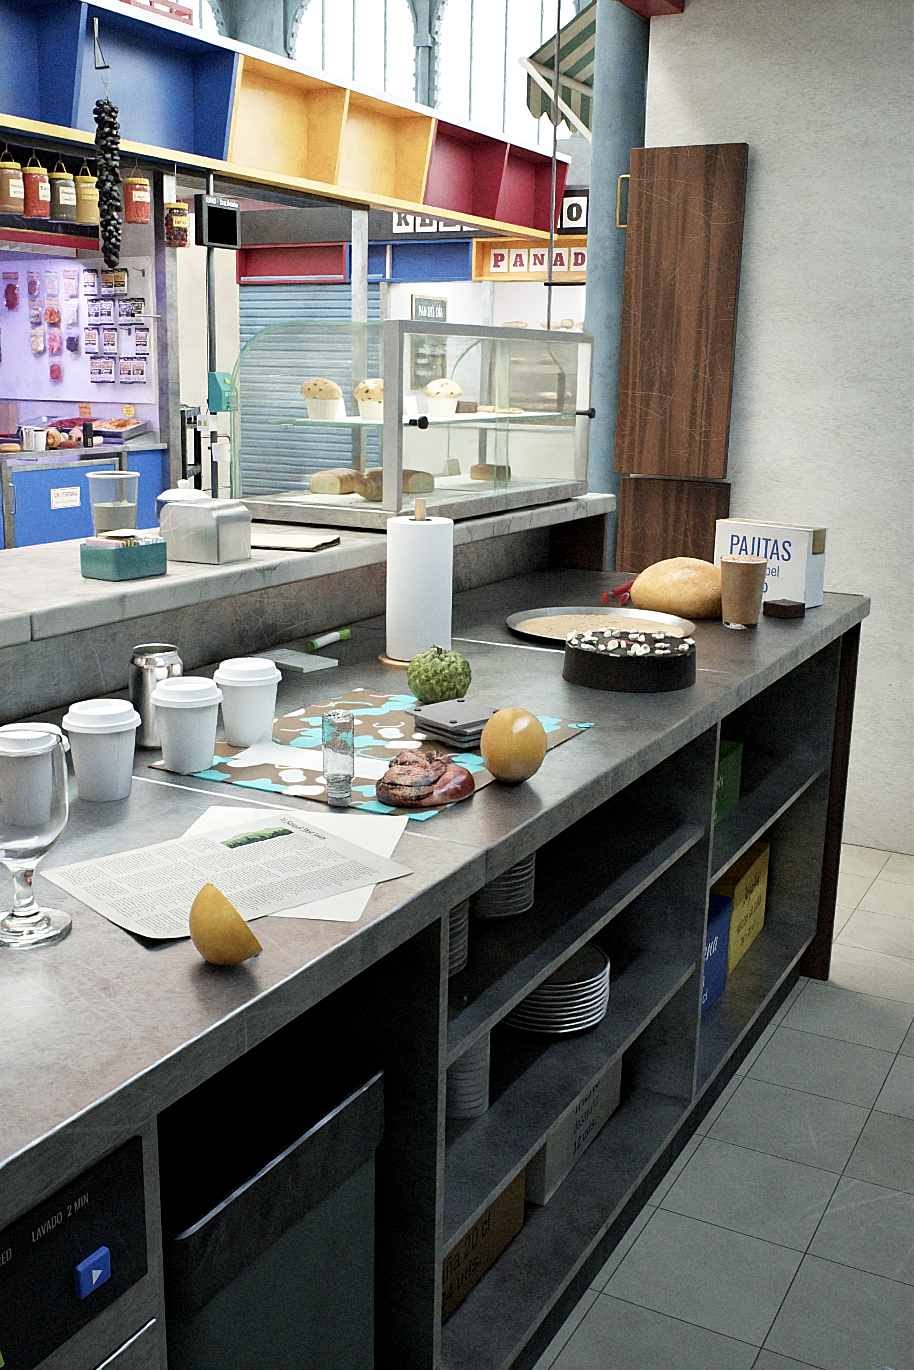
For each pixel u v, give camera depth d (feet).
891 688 12.801
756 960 9.547
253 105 26.223
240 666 5.566
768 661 7.380
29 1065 3.025
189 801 4.862
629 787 7.490
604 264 13.215
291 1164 4.107
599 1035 6.650
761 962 9.516
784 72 12.176
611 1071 7.442
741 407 12.960
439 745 5.608
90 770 4.797
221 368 42.656
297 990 3.530
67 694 6.182
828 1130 8.255
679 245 12.720
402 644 7.035
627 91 12.828
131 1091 2.978
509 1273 6.192
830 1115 8.423
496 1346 5.721
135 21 22.153
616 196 13.047
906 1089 8.742
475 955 5.663
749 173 12.498
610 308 13.286
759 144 12.404
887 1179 7.755
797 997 10.015
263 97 26.459
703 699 6.505
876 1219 7.383
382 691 6.542
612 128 12.921
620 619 8.440
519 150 35.002
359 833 4.562
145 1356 3.335
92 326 25.653
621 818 7.416
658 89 12.741
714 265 12.597
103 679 6.380
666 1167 7.759
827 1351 6.368
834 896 10.122
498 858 4.535
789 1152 8.015
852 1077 8.884
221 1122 5.004
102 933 3.732
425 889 4.104
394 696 6.415
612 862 6.755
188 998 3.362
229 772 5.187
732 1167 7.856
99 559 5.915
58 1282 2.999
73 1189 3.006
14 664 5.872
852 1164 7.900
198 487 30.461
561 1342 6.407
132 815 4.701
